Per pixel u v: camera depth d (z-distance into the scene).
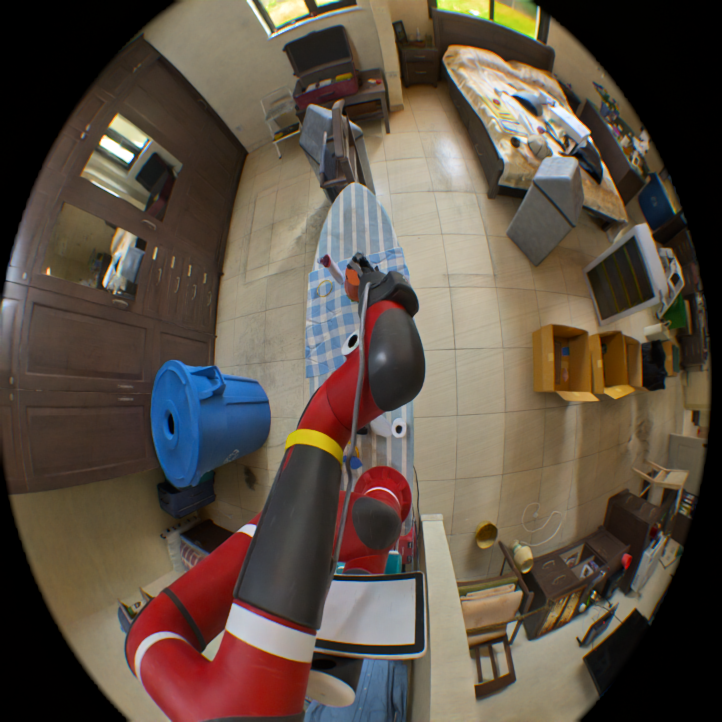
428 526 1.383
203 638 0.154
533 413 1.347
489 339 1.456
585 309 1.197
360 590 0.307
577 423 1.216
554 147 0.813
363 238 0.776
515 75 0.775
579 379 1.106
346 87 1.178
